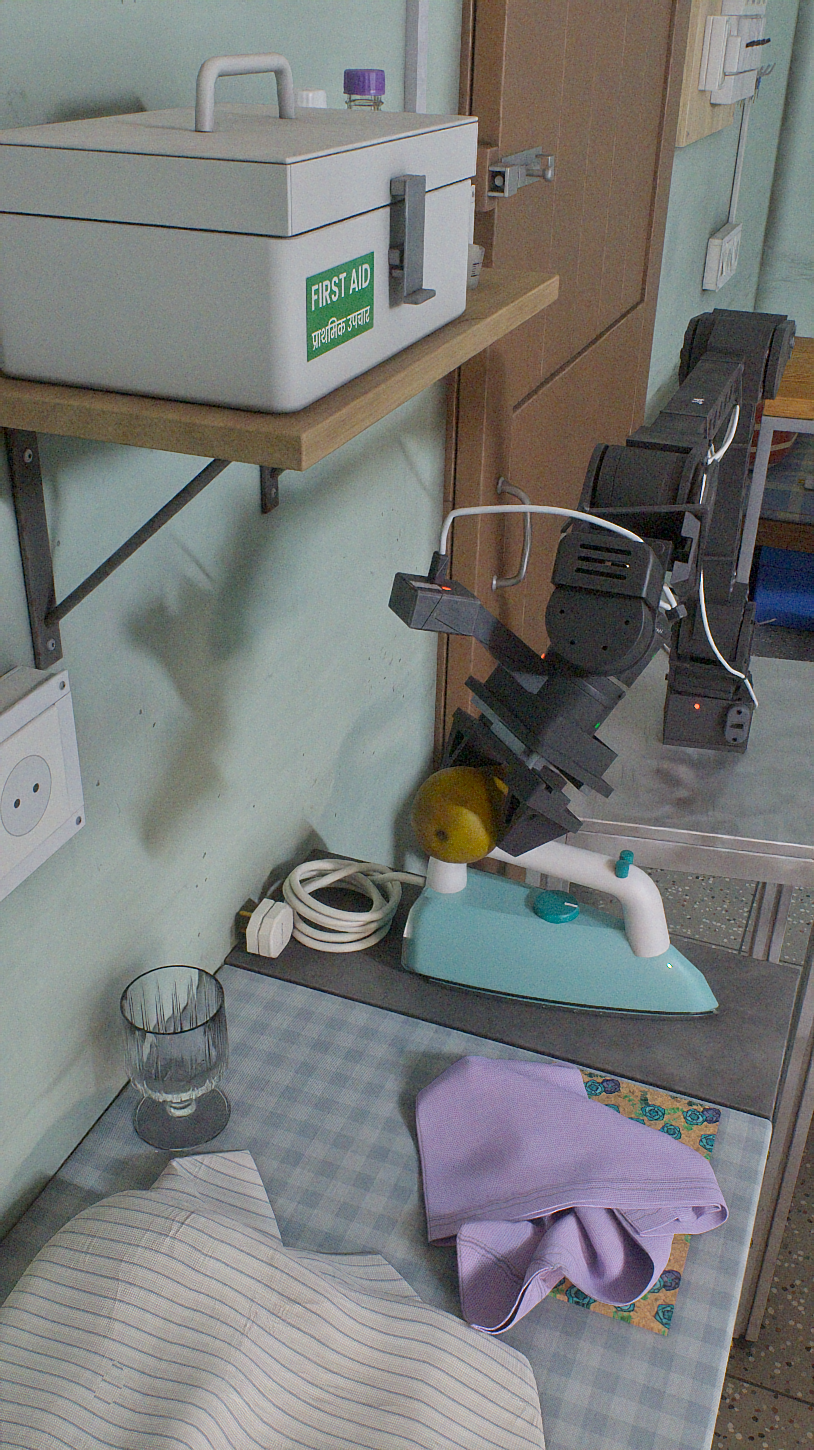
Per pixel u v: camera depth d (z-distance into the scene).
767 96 3.377
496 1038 1.128
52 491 0.817
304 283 0.627
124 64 0.799
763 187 3.651
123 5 0.787
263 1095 1.062
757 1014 1.160
